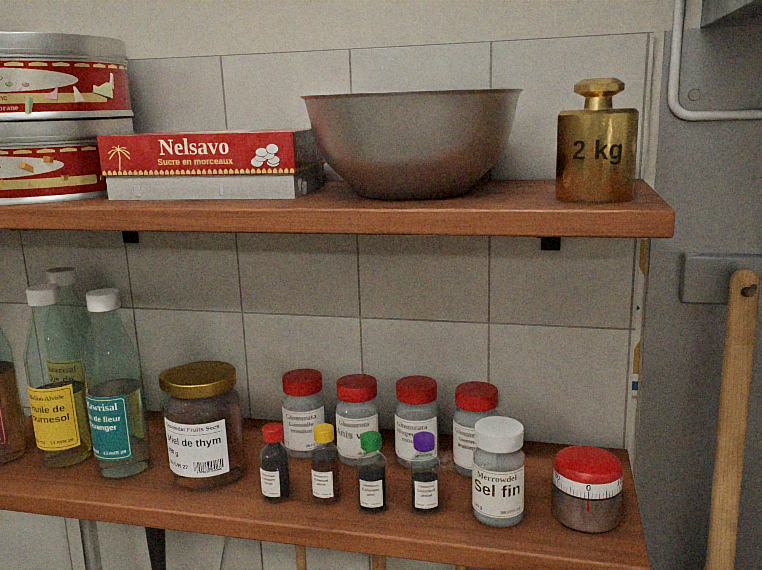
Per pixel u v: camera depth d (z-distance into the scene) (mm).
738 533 785
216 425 716
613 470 633
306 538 667
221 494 725
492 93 568
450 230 561
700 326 740
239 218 602
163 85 818
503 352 799
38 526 1033
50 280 838
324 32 766
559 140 571
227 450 728
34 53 646
